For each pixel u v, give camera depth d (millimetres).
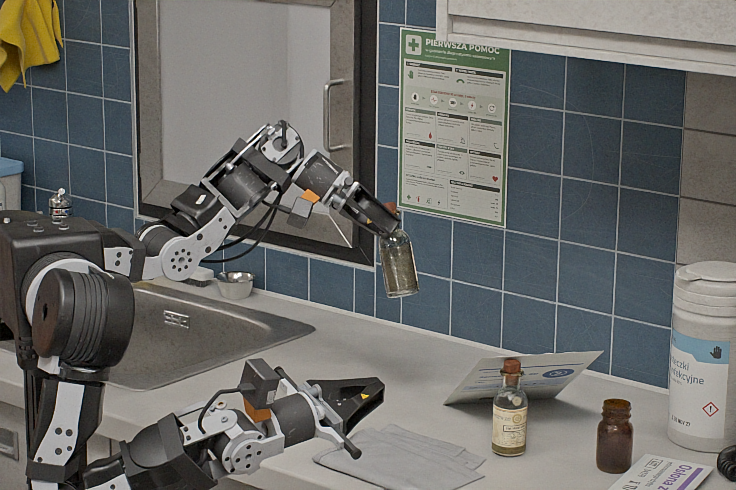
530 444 2389
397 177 2836
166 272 2325
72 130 3306
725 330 2317
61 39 3274
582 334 2670
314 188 2403
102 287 1929
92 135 3274
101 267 2057
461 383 2430
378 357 2741
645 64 2145
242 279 3081
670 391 2396
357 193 2387
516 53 2645
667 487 2226
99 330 1914
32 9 3247
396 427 2426
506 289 2743
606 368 2655
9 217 2193
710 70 2091
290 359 2727
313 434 1997
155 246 2335
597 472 2295
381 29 2797
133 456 1933
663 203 2536
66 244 2038
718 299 2305
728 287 2302
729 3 2056
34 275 2000
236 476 2347
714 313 2311
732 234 2476
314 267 2989
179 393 2571
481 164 2724
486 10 2274
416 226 2831
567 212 2643
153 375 2641
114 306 1918
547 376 2447
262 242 3065
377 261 2898
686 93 2478
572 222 2641
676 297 2353
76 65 3264
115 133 3233
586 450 2370
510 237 2719
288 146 2400
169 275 2330
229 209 2367
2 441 2708
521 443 2338
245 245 3081
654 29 2125
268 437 1985
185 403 2531
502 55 2659
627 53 2169
